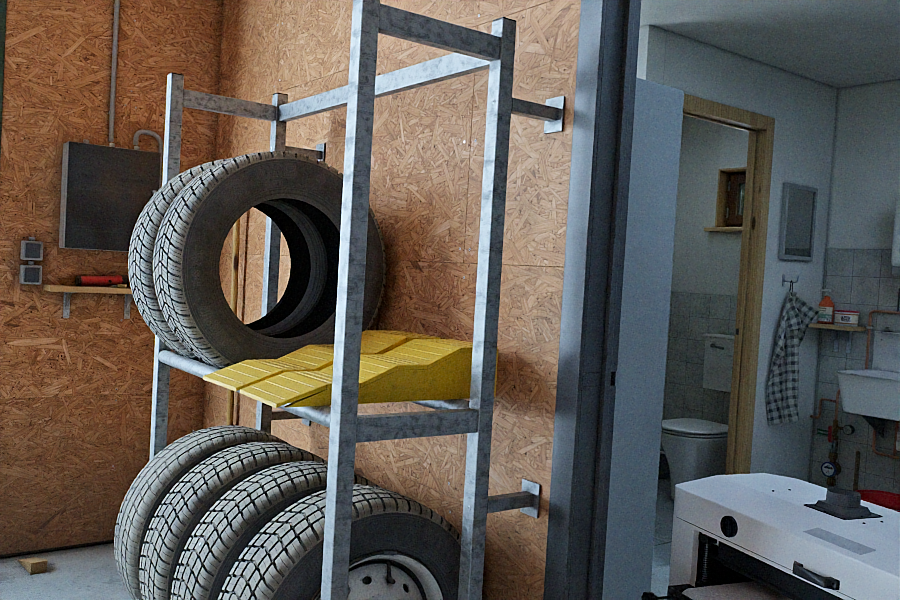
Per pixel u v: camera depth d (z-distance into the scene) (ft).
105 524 11.528
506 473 6.657
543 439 6.319
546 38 6.416
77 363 11.183
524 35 6.627
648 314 7.651
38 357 10.895
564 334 6.109
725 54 13.210
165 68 11.626
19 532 10.890
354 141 5.259
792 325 14.272
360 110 5.262
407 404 7.844
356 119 5.252
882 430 14.308
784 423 14.849
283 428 10.012
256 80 10.970
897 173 14.302
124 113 11.341
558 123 6.251
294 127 9.995
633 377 7.583
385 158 8.286
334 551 5.348
